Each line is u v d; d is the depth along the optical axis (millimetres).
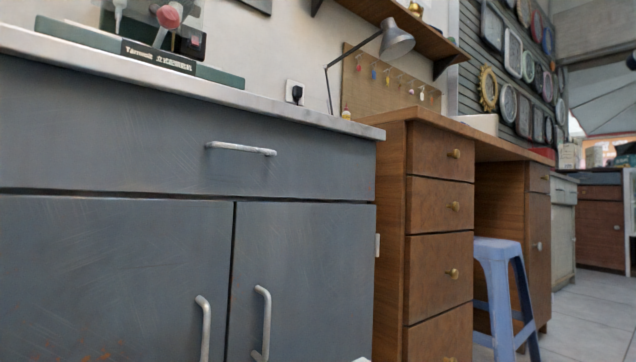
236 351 458
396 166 704
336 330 592
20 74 314
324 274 575
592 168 2888
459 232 825
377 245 667
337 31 1314
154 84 380
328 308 579
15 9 671
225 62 983
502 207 1282
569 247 2284
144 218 384
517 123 2486
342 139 614
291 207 529
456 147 824
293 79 1156
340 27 1326
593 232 2838
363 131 630
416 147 697
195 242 423
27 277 314
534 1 3002
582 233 2898
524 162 1242
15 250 309
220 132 450
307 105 1197
